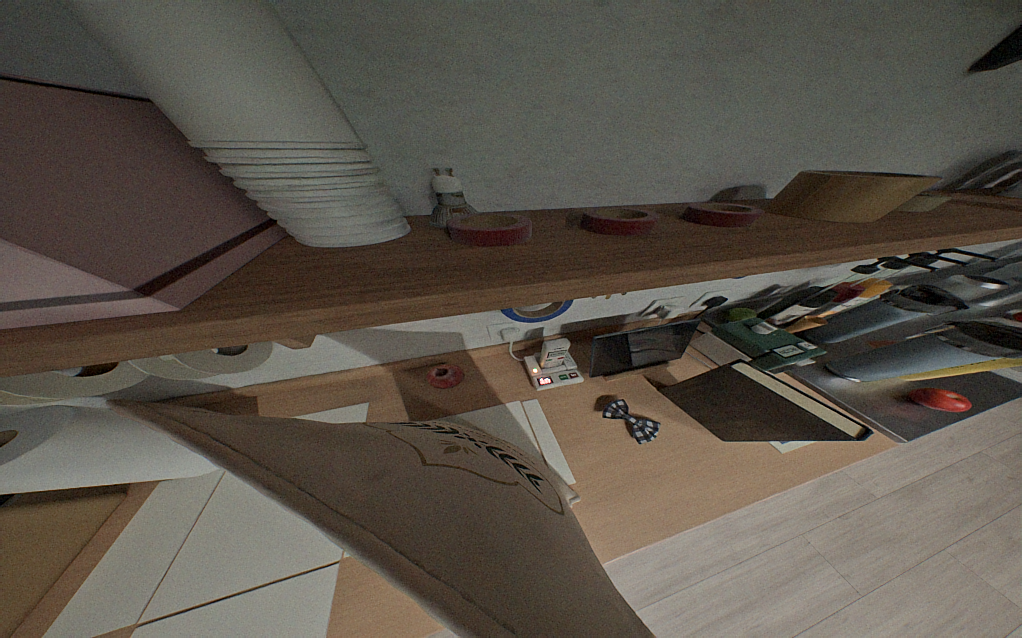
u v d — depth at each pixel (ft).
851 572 2.530
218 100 0.296
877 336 2.122
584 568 0.359
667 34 0.519
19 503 1.091
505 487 0.491
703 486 1.172
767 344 1.508
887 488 3.159
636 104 0.622
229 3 0.258
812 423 0.898
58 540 0.929
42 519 0.913
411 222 0.674
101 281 0.255
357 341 1.326
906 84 0.744
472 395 1.584
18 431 0.778
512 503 0.444
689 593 2.400
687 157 0.793
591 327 1.967
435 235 0.581
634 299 1.679
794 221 0.725
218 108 0.301
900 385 1.684
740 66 0.601
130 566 0.929
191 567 0.929
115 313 0.293
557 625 0.250
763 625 2.244
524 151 0.660
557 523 0.465
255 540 0.993
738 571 2.528
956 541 2.738
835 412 0.902
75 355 0.290
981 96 0.848
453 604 0.232
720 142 0.772
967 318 2.362
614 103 0.609
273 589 0.885
